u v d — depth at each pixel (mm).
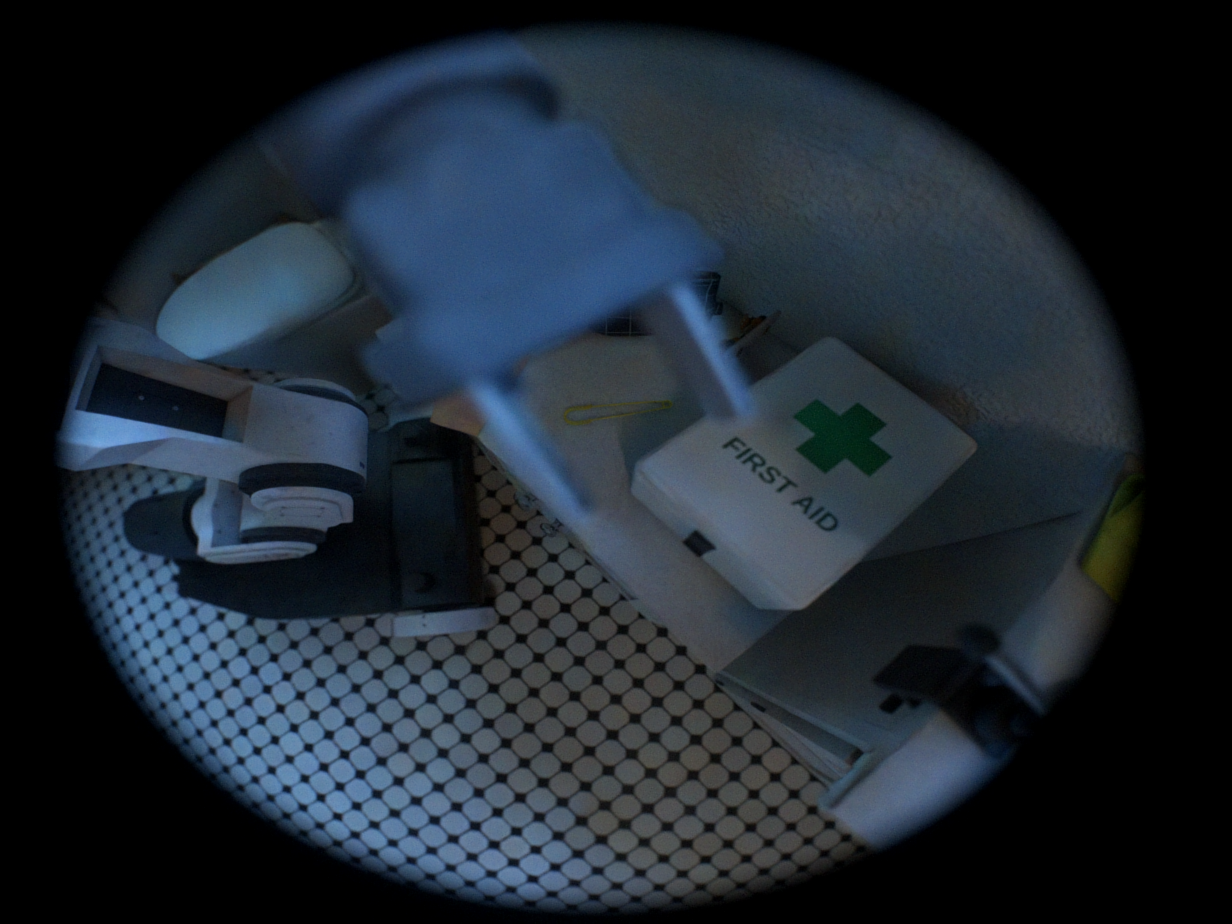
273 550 751
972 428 435
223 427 479
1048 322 305
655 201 541
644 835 826
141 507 747
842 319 468
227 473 491
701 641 421
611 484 483
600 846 818
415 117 104
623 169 129
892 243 363
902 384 468
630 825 835
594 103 478
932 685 240
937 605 451
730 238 500
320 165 106
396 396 127
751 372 521
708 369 163
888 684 276
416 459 945
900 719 320
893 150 299
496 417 134
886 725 326
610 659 972
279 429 483
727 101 365
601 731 913
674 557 452
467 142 108
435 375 118
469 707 932
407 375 121
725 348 158
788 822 829
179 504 748
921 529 612
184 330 818
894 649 433
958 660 243
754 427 404
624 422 513
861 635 521
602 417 515
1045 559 367
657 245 132
